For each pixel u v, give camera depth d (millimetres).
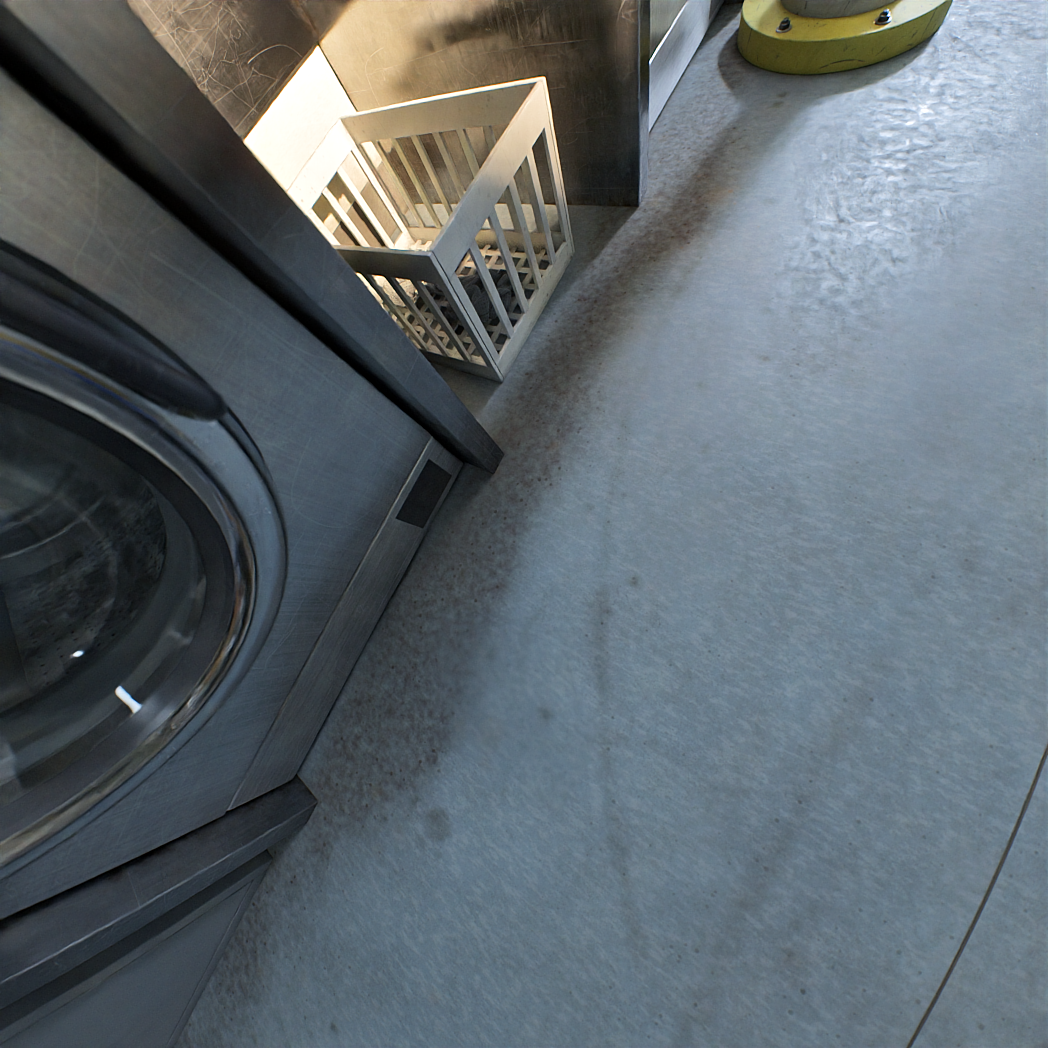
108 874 306
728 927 315
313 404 304
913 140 450
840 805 312
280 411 283
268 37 505
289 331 264
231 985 467
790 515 392
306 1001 427
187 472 212
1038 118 396
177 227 190
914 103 463
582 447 504
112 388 166
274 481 303
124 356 139
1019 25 433
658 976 322
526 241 487
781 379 434
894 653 328
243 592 277
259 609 291
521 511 511
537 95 390
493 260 659
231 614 278
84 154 151
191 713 275
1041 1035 217
